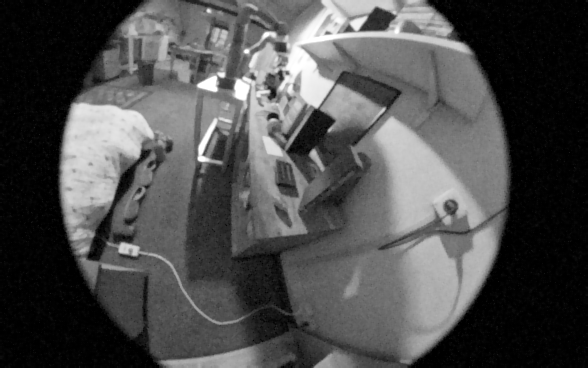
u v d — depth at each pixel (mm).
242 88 807
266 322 523
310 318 434
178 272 494
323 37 385
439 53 83
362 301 298
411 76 216
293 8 1396
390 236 293
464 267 98
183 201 779
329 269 469
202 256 634
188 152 1055
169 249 543
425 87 200
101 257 239
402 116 303
